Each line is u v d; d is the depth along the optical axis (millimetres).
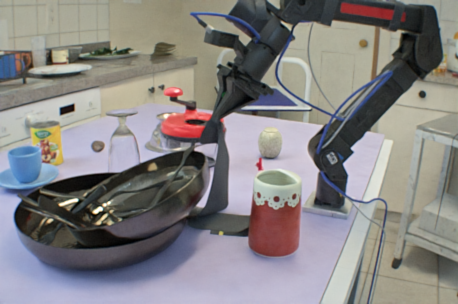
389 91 743
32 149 905
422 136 1729
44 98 1302
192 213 771
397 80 733
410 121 2173
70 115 1446
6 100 1158
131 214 689
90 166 1010
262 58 708
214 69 3131
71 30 2121
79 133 1281
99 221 730
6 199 804
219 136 733
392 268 1960
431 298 1716
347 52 2725
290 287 580
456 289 1767
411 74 734
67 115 1432
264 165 1059
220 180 761
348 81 2769
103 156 1083
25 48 1858
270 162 1081
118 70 1657
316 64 2834
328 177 799
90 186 823
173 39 3076
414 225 1925
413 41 729
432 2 2389
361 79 2737
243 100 739
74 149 1130
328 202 805
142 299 541
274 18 699
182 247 676
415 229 1886
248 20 695
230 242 697
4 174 887
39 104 1302
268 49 717
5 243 644
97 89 1559
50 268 590
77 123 1490
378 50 2614
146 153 1118
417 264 1987
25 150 903
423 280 1852
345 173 773
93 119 1569
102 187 663
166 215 582
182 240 697
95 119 1580
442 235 1805
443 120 1857
